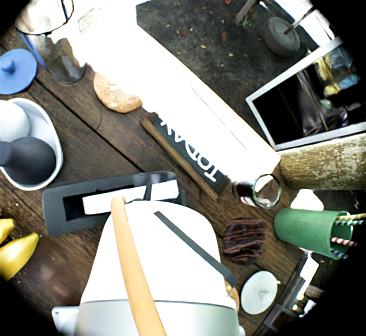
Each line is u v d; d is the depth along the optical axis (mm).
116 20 296
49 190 183
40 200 232
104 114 270
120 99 270
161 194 214
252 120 1430
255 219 296
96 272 80
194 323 54
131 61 284
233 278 71
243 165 305
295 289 398
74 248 234
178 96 292
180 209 108
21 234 219
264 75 1536
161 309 56
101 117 268
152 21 1338
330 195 1557
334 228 253
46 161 205
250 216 306
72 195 196
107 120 269
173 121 288
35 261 218
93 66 275
